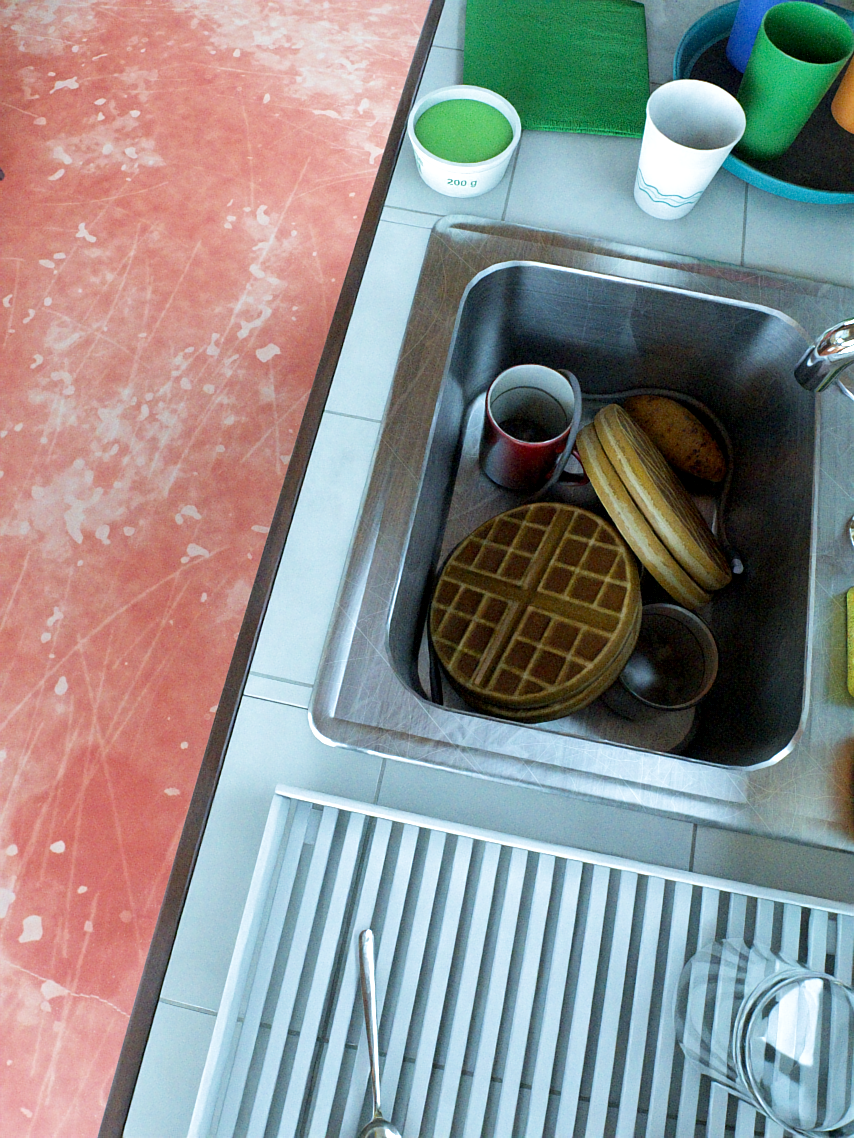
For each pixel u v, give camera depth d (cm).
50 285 163.8
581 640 56.6
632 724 65.4
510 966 44.9
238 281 164.4
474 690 59.1
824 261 62.0
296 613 51.8
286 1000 42.3
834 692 50.1
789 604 55.0
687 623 62.1
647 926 43.7
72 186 172.9
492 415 70.8
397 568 52.7
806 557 54.0
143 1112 42.1
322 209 171.1
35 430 152.2
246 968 42.1
